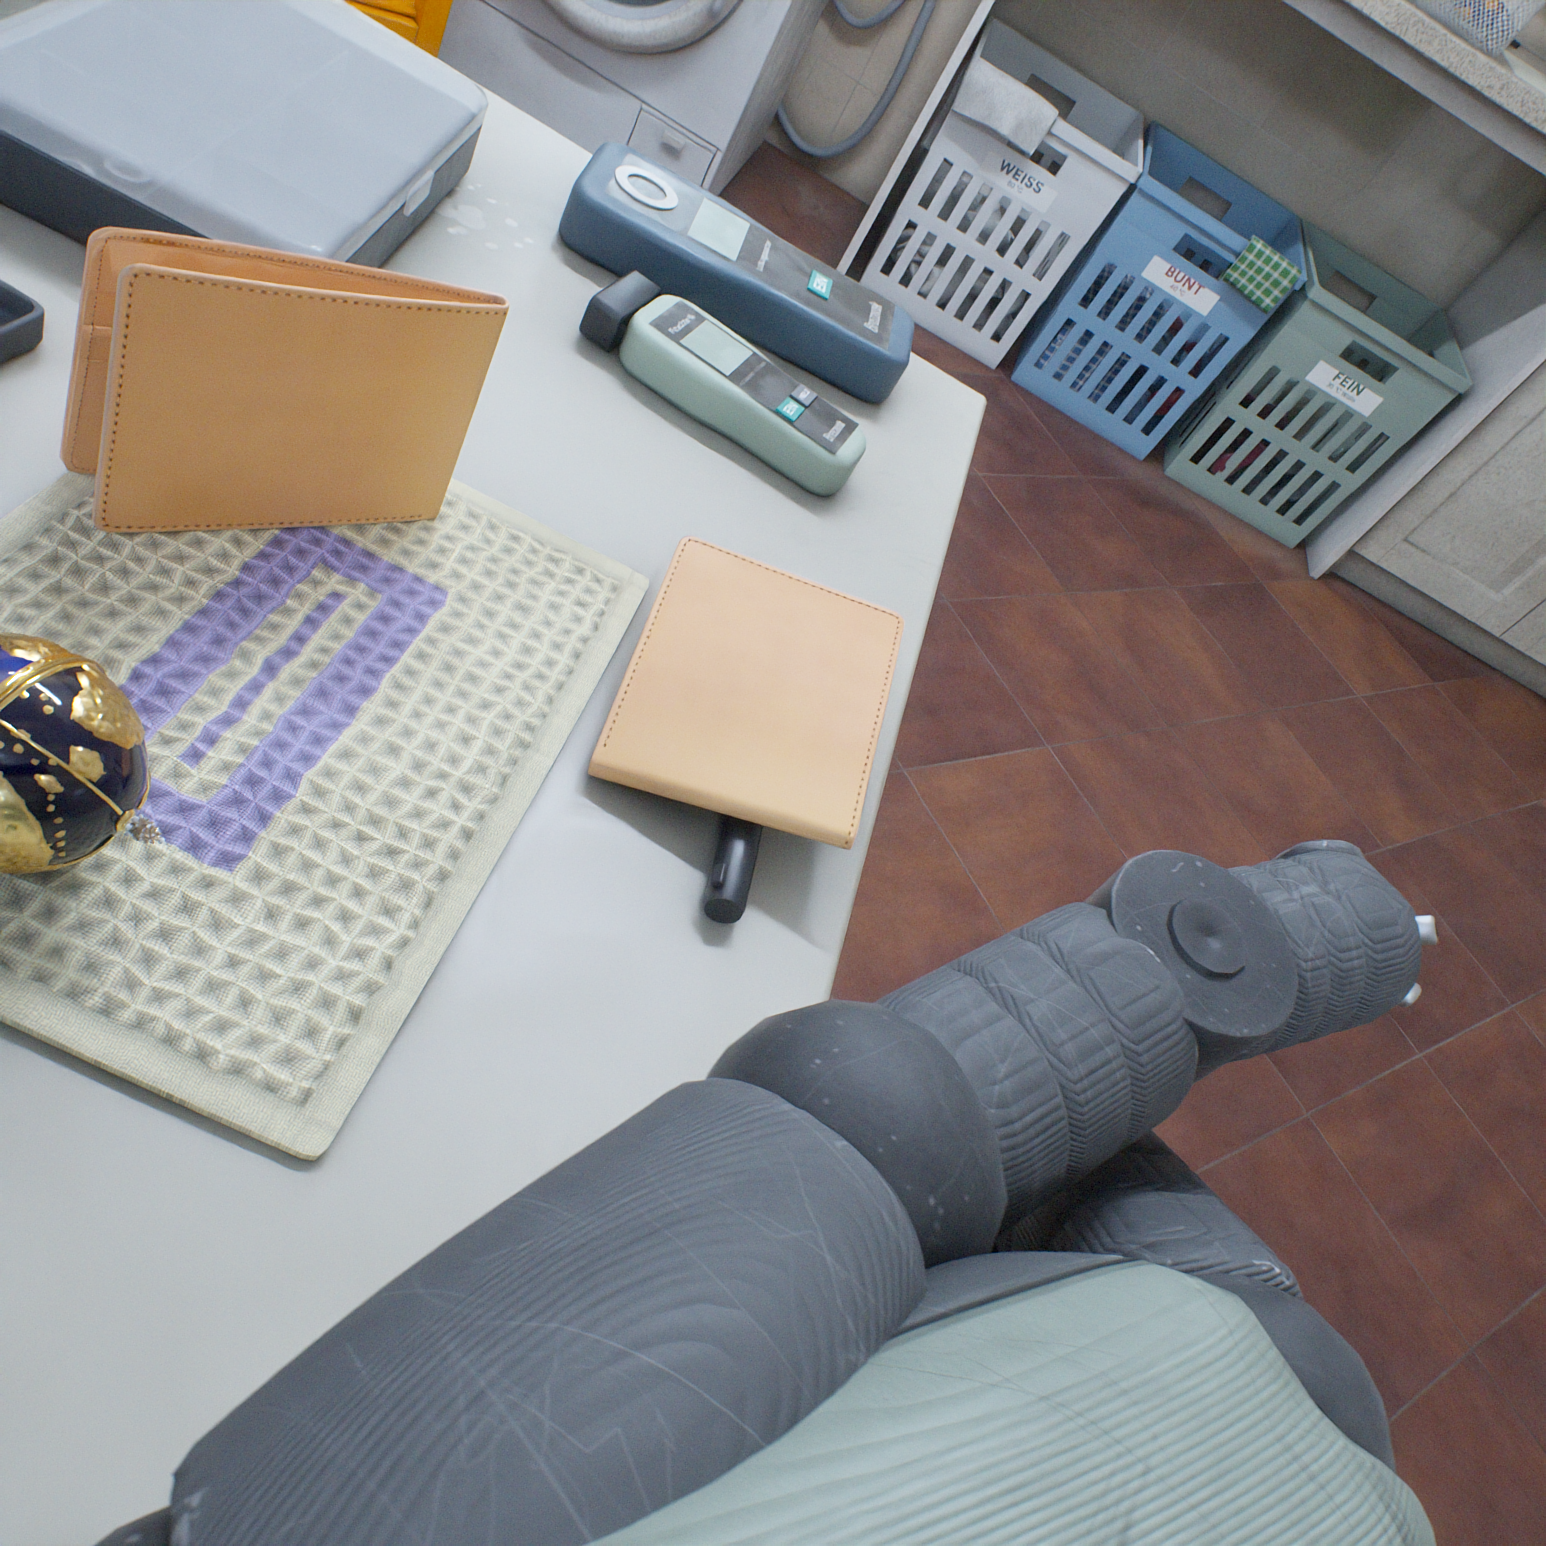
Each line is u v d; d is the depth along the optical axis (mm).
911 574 589
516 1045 350
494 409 524
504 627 443
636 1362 62
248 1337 280
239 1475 60
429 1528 56
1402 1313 1530
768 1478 60
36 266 456
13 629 358
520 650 439
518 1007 358
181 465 386
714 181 2398
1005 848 1736
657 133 2333
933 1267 80
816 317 641
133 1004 309
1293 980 104
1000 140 2401
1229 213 2728
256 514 415
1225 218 2735
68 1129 290
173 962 320
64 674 295
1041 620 2152
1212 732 2169
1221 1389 69
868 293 682
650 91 2288
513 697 424
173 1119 301
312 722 382
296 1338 284
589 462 531
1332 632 2623
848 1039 85
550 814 405
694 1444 61
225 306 354
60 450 395
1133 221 2442
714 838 430
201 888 335
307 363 380
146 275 339
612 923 389
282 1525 57
